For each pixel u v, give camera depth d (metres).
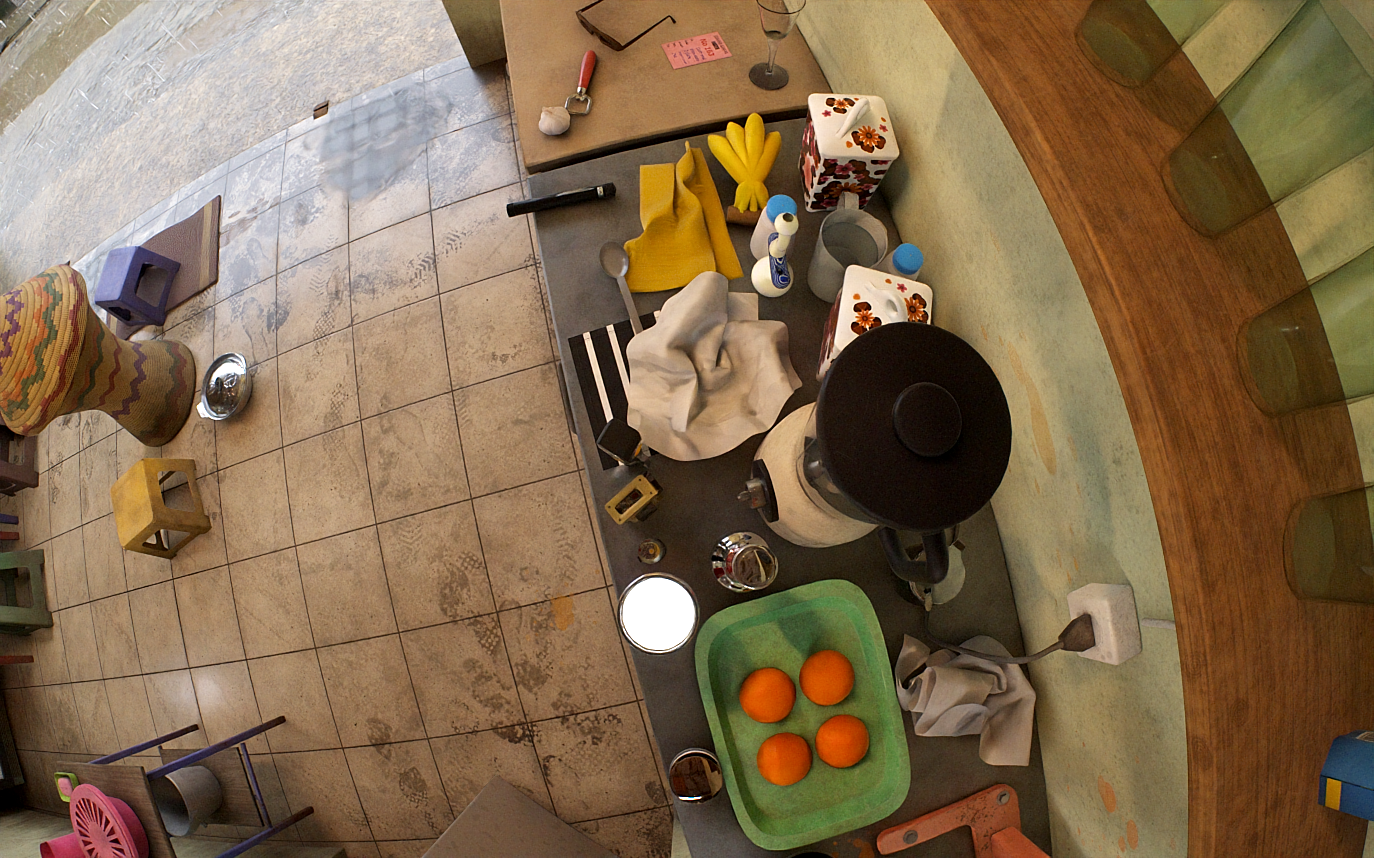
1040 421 0.587
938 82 0.566
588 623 1.567
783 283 0.707
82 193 1.889
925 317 0.615
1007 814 0.650
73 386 1.105
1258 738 0.179
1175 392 0.207
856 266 0.628
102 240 1.823
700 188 0.809
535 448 1.645
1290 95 0.181
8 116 2.175
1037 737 0.683
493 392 1.671
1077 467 0.535
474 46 1.781
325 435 1.655
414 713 1.521
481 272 1.734
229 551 1.594
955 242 0.662
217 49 2.021
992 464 0.376
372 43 1.931
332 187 1.805
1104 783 0.529
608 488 0.743
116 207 1.852
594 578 1.587
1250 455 0.202
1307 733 0.177
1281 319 0.214
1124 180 0.224
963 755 0.682
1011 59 0.235
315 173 1.819
